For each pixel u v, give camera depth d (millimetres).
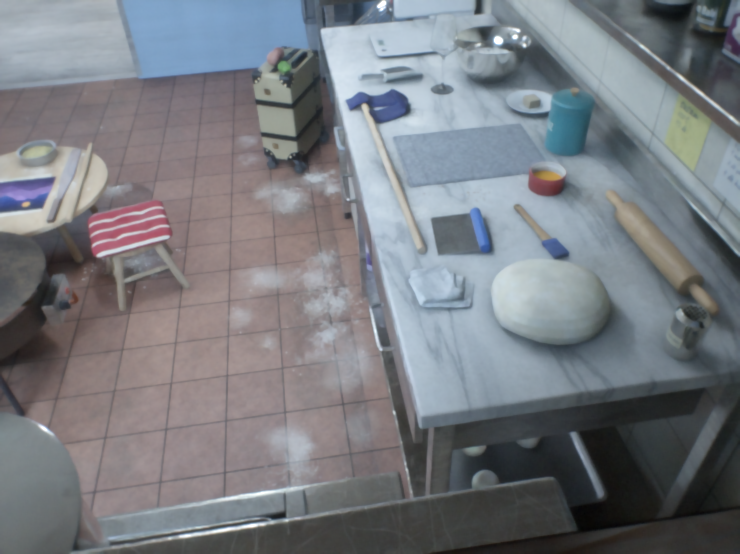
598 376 1125
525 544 91
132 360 2372
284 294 2618
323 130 3508
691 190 1400
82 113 3933
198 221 3027
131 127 3771
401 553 272
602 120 1717
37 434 452
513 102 1903
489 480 1672
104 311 2578
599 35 1721
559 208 1510
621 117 1659
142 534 766
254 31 4211
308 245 2858
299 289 2638
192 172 3364
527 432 1277
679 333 1113
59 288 2189
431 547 273
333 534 279
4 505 408
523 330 1172
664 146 1482
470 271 1350
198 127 3742
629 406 1270
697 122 1348
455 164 1667
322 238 2894
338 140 2422
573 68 1901
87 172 2824
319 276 2695
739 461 1351
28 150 2938
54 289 2182
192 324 2504
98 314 2566
